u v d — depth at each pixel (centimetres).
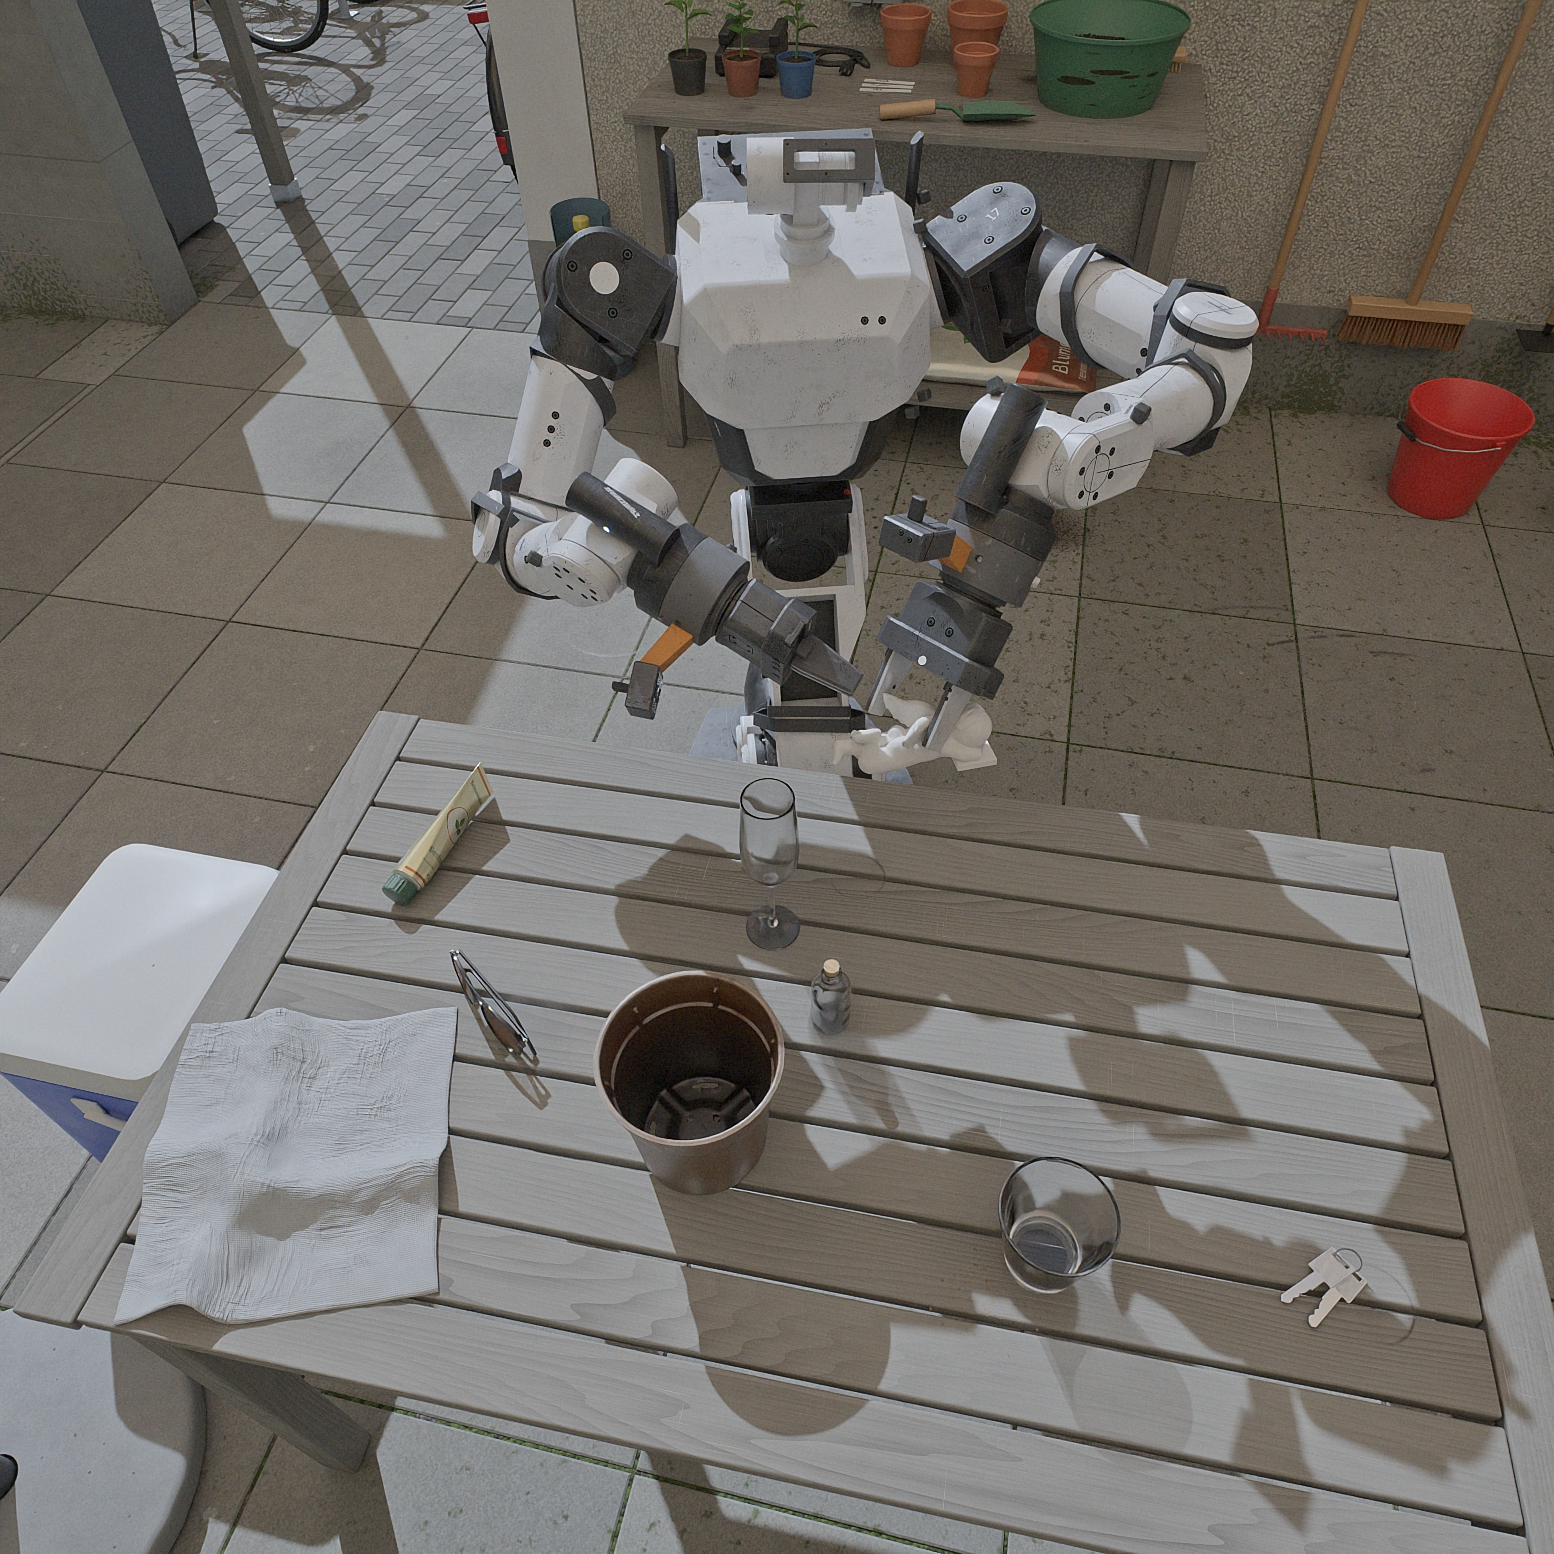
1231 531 291.4
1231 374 102.3
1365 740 241.9
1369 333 303.5
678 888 126.9
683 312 117.2
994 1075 111.3
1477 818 227.2
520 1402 92.6
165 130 392.7
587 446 122.7
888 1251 100.2
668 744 244.1
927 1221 102.9
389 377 349.8
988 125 248.0
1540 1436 89.9
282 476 314.6
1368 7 259.2
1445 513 291.6
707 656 262.7
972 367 294.7
